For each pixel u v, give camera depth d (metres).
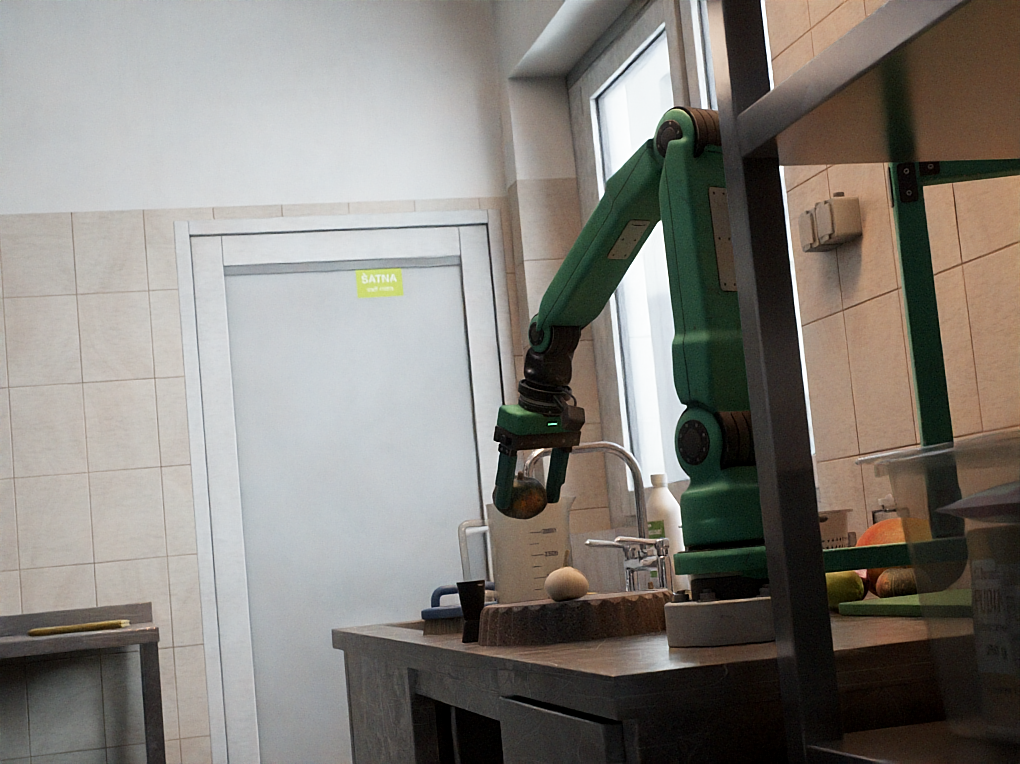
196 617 4.804
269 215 5.010
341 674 4.917
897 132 1.402
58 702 4.677
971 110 1.350
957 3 1.073
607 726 1.494
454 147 5.191
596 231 1.914
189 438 4.865
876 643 1.529
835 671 1.404
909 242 1.734
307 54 5.109
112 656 4.730
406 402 5.073
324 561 4.947
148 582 4.782
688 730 1.505
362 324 5.069
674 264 1.789
